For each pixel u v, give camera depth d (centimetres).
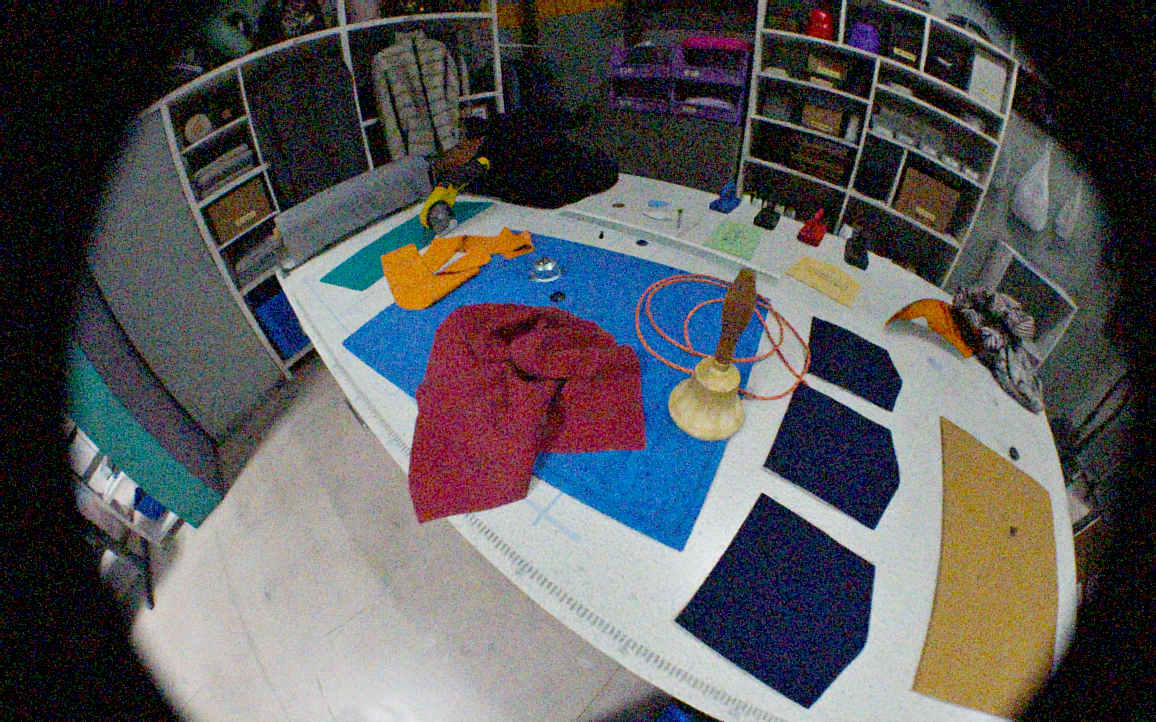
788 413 34.6
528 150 77.6
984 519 22.2
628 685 71.1
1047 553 15.6
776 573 23.3
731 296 24.8
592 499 28.6
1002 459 26.8
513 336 39.6
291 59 79.2
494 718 62.8
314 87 84.2
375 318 47.4
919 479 27.7
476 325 43.4
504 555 25.4
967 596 17.3
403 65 110.7
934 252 133.5
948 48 57.6
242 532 87.9
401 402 36.3
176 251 67.1
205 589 65.0
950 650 14.4
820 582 22.2
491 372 36.8
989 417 32.3
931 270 134.6
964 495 24.8
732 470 30.5
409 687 65.5
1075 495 70.6
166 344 74.9
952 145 91.5
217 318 97.9
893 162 116.7
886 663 16.2
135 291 52.5
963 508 23.8
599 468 30.6
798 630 19.9
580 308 47.1
